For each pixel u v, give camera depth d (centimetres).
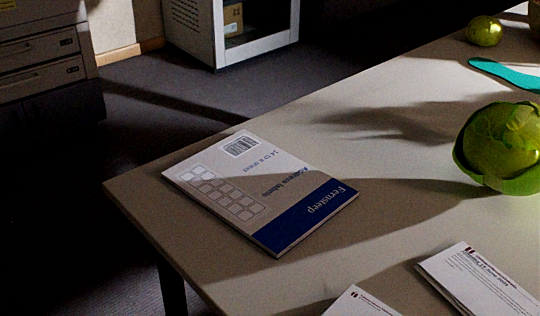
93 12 286.4
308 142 110.7
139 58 311.3
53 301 167.3
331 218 91.6
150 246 187.3
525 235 88.7
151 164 103.8
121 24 300.6
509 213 93.2
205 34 283.4
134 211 92.5
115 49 304.7
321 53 319.9
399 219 91.6
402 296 78.0
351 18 350.1
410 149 109.0
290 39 315.9
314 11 324.7
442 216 92.4
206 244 86.2
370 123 117.0
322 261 83.5
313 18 327.7
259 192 95.3
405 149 109.0
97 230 193.5
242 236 87.8
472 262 82.1
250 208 91.7
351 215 92.3
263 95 277.0
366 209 93.7
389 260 83.8
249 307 76.1
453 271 80.5
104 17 291.9
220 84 286.3
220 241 86.8
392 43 333.2
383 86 131.1
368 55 318.4
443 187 99.0
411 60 143.4
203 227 89.5
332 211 91.3
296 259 83.8
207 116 259.3
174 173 99.5
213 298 77.3
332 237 87.9
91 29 290.2
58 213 200.8
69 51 213.8
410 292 78.6
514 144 86.3
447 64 141.6
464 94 128.3
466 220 91.6
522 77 135.0
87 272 177.2
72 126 230.5
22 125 215.3
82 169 223.3
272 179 98.4
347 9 332.3
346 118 118.6
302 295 77.9
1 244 187.2
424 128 115.6
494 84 132.6
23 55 202.5
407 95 127.5
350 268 82.3
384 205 94.6
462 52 148.0
